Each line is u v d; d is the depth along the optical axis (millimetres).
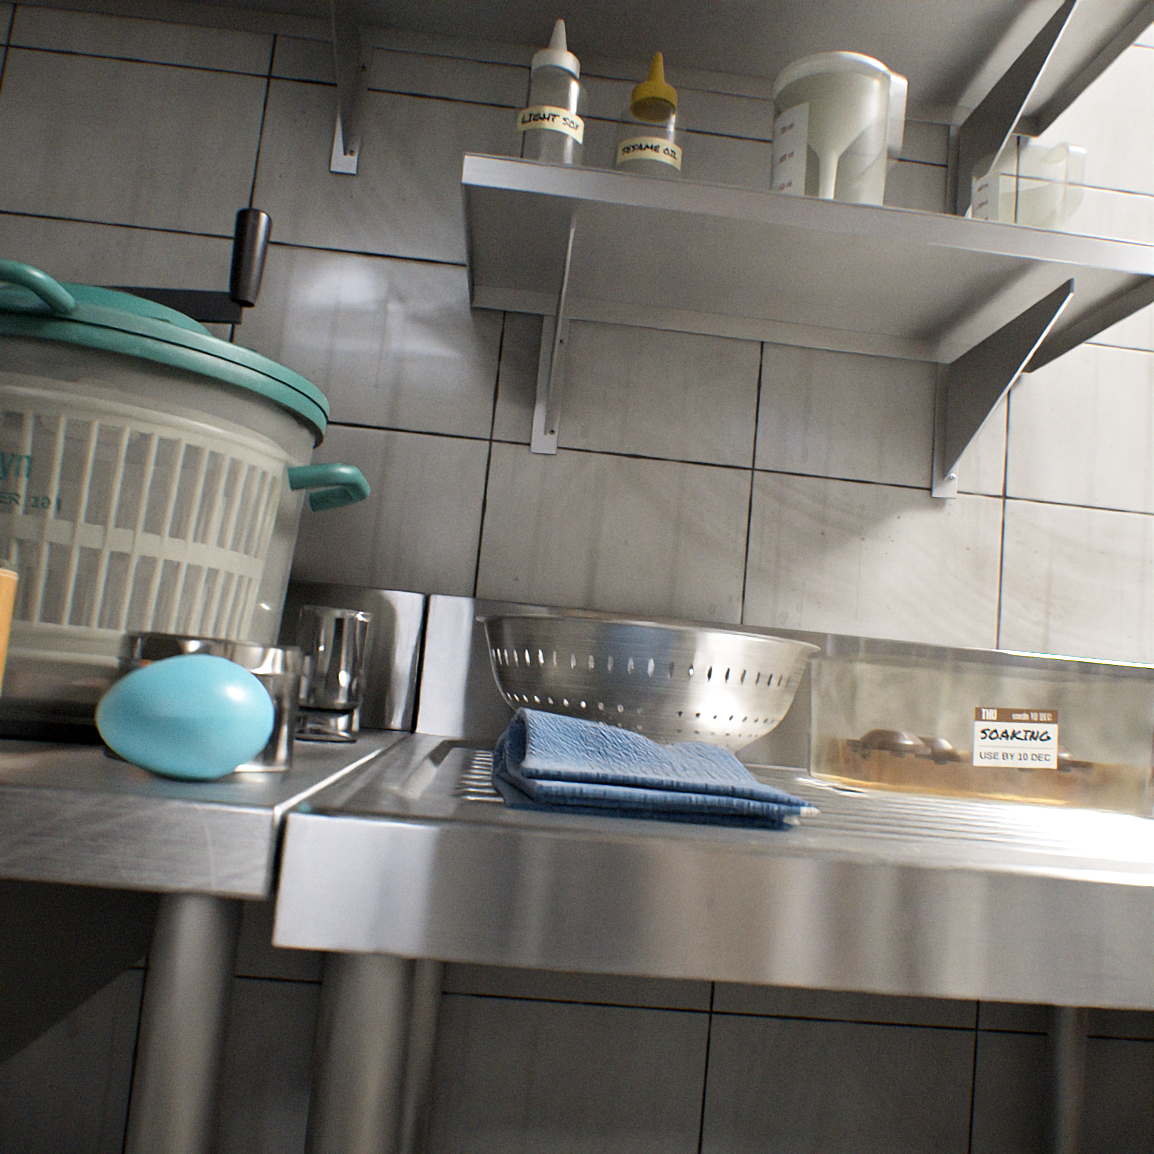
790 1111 1122
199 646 550
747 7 1121
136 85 1189
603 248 1060
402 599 1125
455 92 1219
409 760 751
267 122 1197
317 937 434
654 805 556
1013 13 1086
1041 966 457
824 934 451
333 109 1205
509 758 628
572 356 1195
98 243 1166
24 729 607
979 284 1058
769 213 912
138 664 555
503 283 1178
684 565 1179
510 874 443
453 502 1165
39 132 1174
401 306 1185
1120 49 1094
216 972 464
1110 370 1247
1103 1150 1144
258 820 437
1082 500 1226
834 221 916
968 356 1172
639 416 1194
